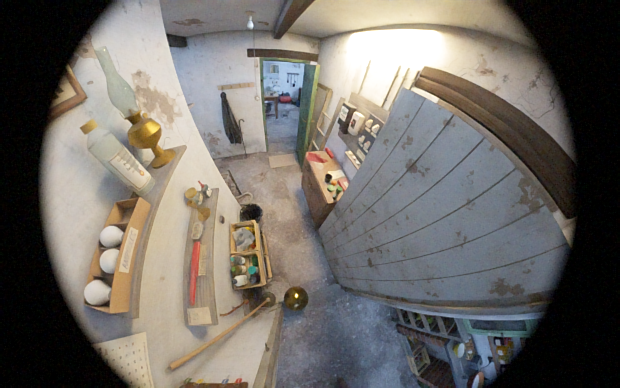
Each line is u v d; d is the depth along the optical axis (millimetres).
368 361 712
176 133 479
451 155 259
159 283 237
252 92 1728
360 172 714
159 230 322
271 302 1091
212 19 504
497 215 144
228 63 1238
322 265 1532
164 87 330
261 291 1212
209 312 311
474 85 238
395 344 824
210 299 347
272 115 4261
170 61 311
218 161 2443
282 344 842
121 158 144
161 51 232
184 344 182
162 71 286
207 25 593
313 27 881
